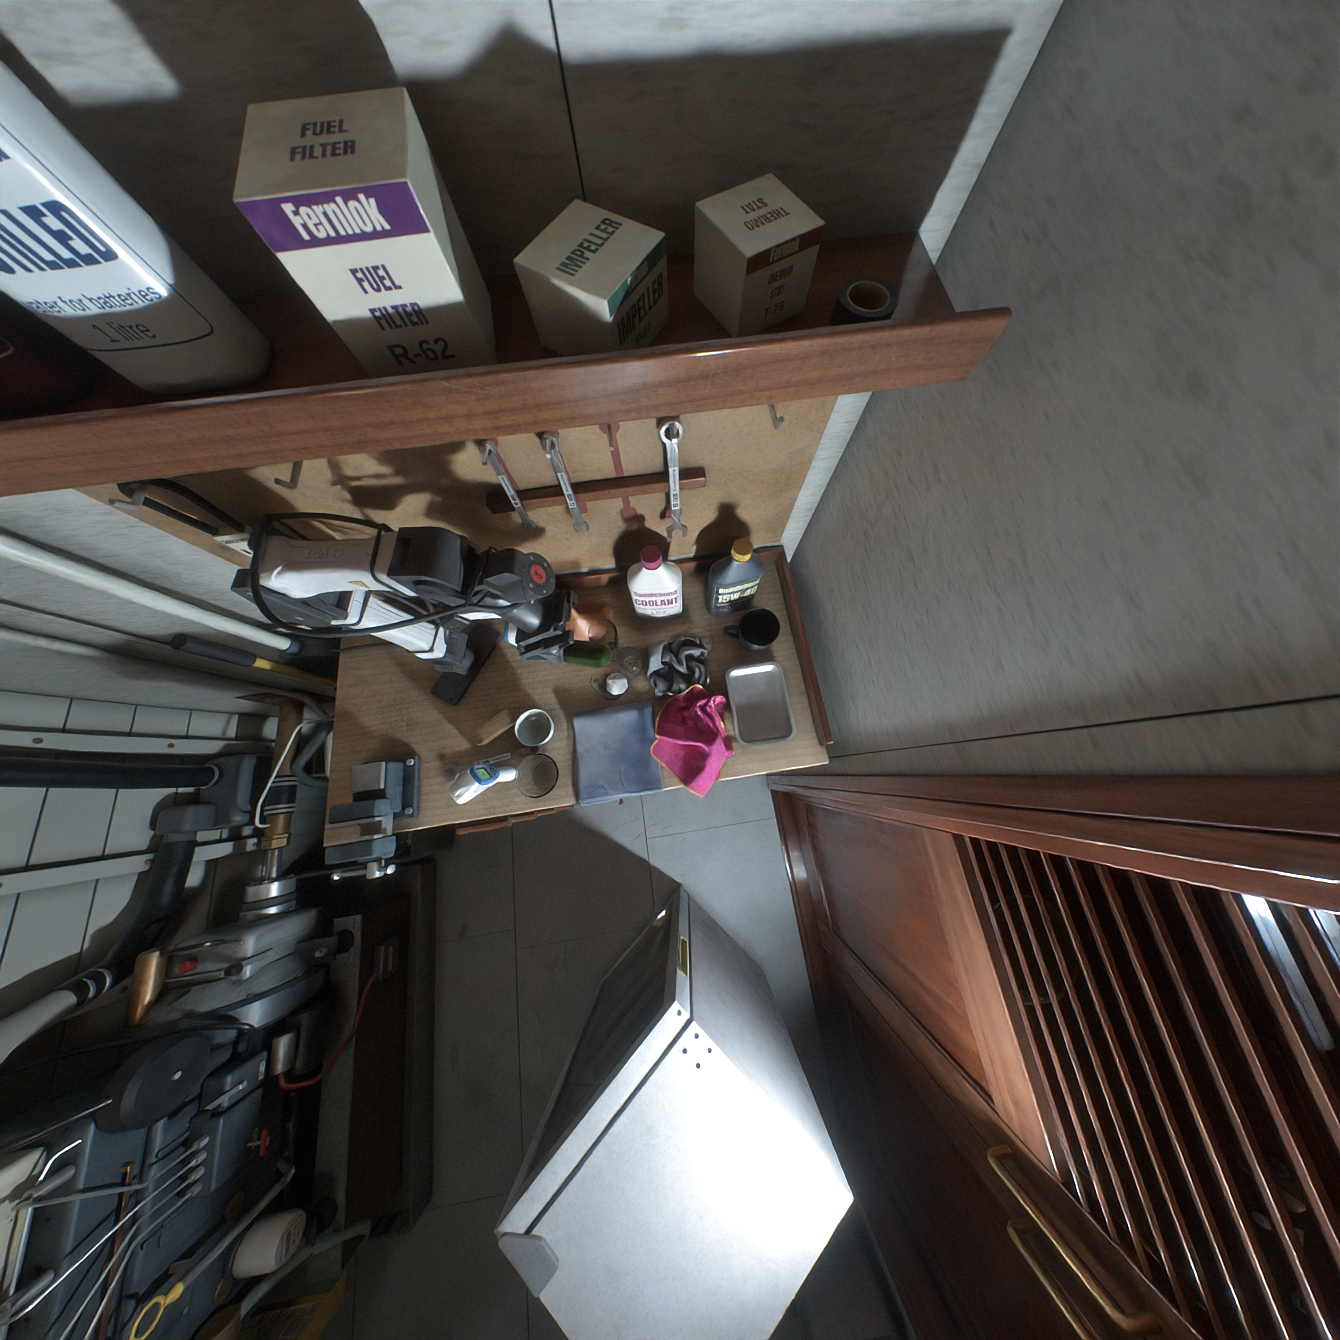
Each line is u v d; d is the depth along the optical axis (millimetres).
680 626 939
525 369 298
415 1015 1397
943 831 687
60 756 1119
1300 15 193
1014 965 1414
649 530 788
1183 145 238
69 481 326
